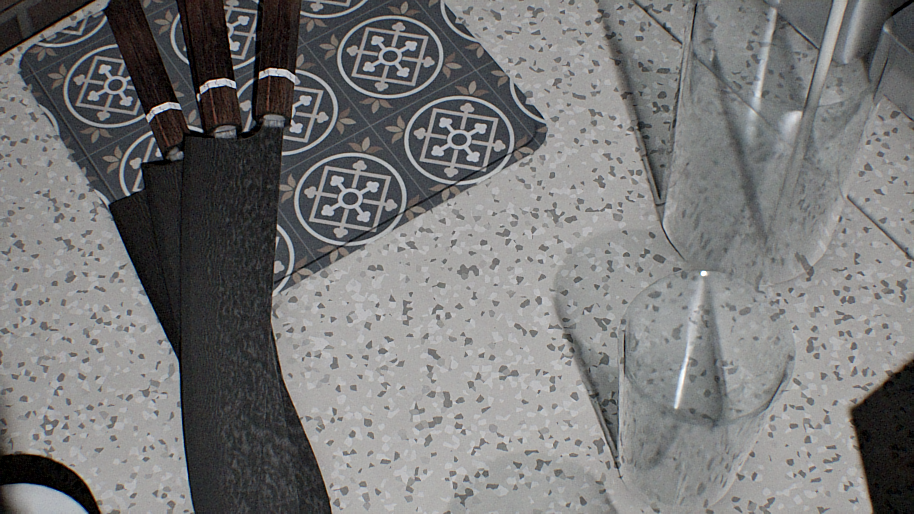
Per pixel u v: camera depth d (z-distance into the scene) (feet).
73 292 2.816
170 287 2.757
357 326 2.785
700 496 2.627
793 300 2.812
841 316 2.796
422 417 2.698
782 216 2.724
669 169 2.950
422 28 3.106
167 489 2.629
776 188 2.930
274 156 2.871
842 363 2.750
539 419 2.697
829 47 2.367
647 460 2.659
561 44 3.094
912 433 2.682
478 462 2.657
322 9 3.129
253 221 2.808
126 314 2.794
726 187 2.931
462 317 2.794
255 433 2.638
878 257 2.857
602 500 2.623
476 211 2.903
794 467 2.652
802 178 2.941
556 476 2.645
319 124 2.992
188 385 2.658
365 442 2.675
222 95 2.892
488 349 2.763
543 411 2.705
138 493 2.625
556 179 2.938
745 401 2.714
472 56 3.072
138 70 2.983
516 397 2.718
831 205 2.912
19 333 2.774
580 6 3.141
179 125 2.926
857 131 2.995
